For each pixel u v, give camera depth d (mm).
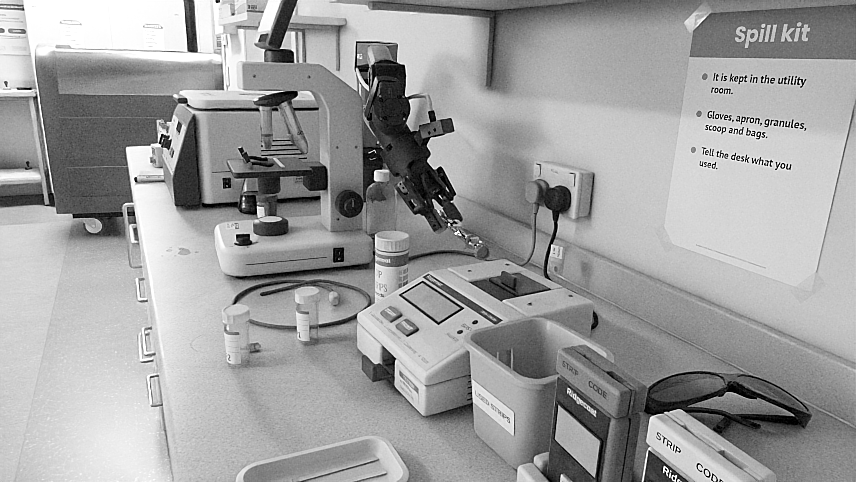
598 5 904
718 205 754
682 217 804
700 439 343
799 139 655
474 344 550
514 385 506
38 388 2286
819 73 630
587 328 685
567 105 989
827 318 649
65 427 2058
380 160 1492
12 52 4910
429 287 724
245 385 658
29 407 2164
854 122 593
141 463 1892
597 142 935
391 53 1215
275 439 568
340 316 840
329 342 763
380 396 645
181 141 1335
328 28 1914
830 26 615
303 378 676
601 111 921
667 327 825
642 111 849
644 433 596
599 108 924
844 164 618
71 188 3978
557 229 1045
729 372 721
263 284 936
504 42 1129
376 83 960
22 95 4601
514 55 1105
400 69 1008
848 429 614
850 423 619
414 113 1503
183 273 982
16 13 4853
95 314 2935
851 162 612
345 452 536
